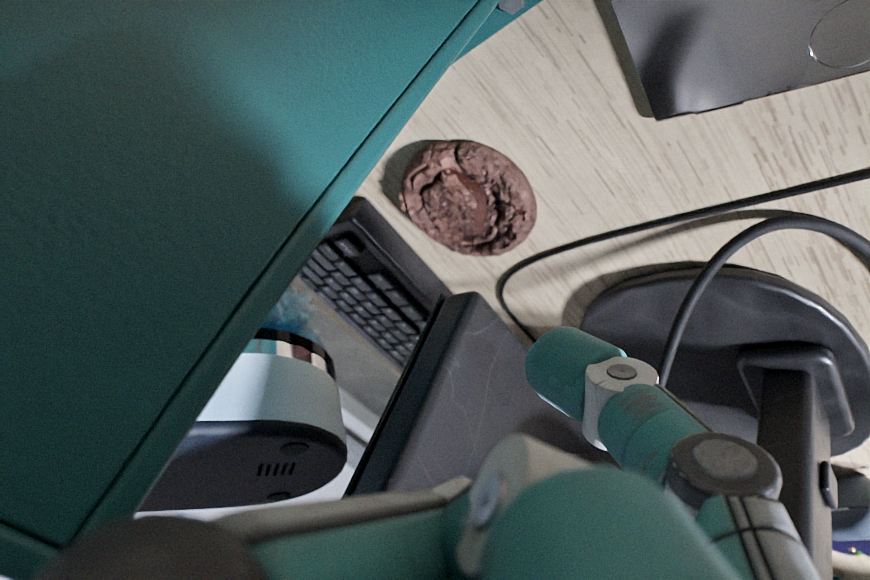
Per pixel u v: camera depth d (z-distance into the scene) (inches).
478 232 13.35
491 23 9.11
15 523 2.56
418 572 2.11
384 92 4.88
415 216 13.58
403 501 2.43
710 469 3.14
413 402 7.75
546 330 16.19
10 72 2.92
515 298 15.58
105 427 2.93
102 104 3.23
